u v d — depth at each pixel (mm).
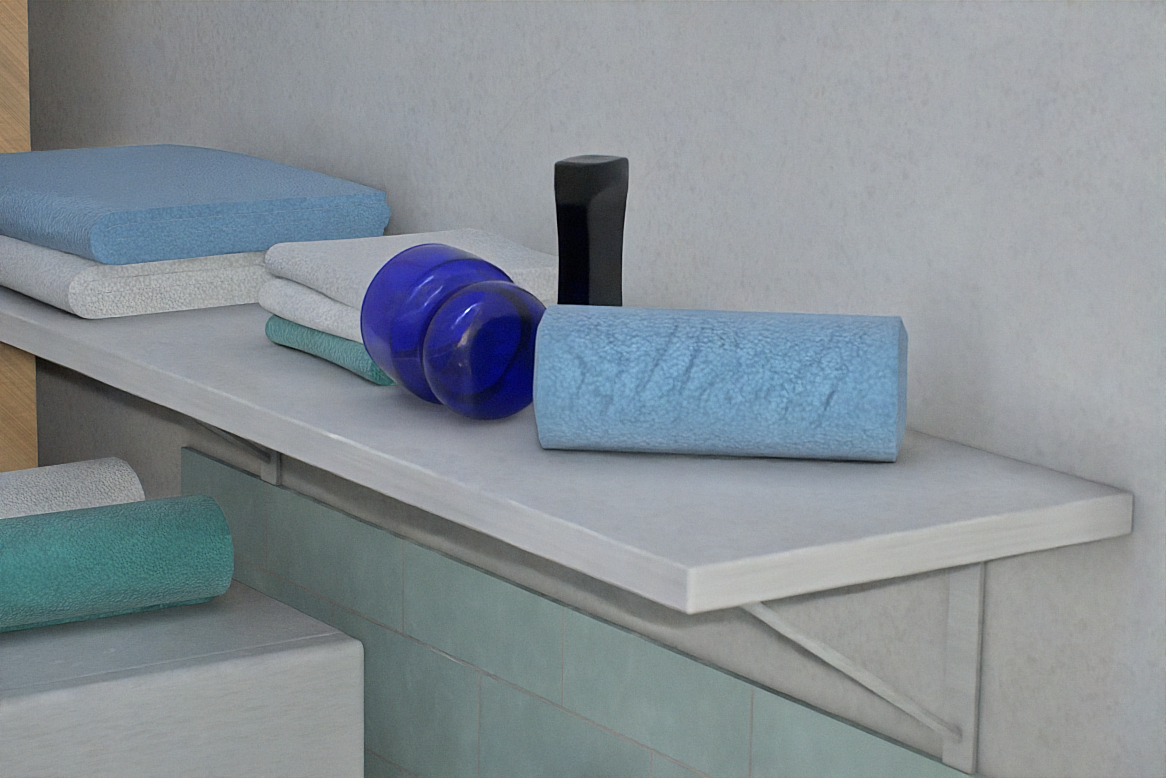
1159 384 1493
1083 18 1510
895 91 1635
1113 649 1540
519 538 1473
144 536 1991
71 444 2571
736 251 1768
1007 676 1609
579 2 1874
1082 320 1533
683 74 1793
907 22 1621
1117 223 1505
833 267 1695
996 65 1567
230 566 2023
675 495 1493
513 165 1956
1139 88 1483
